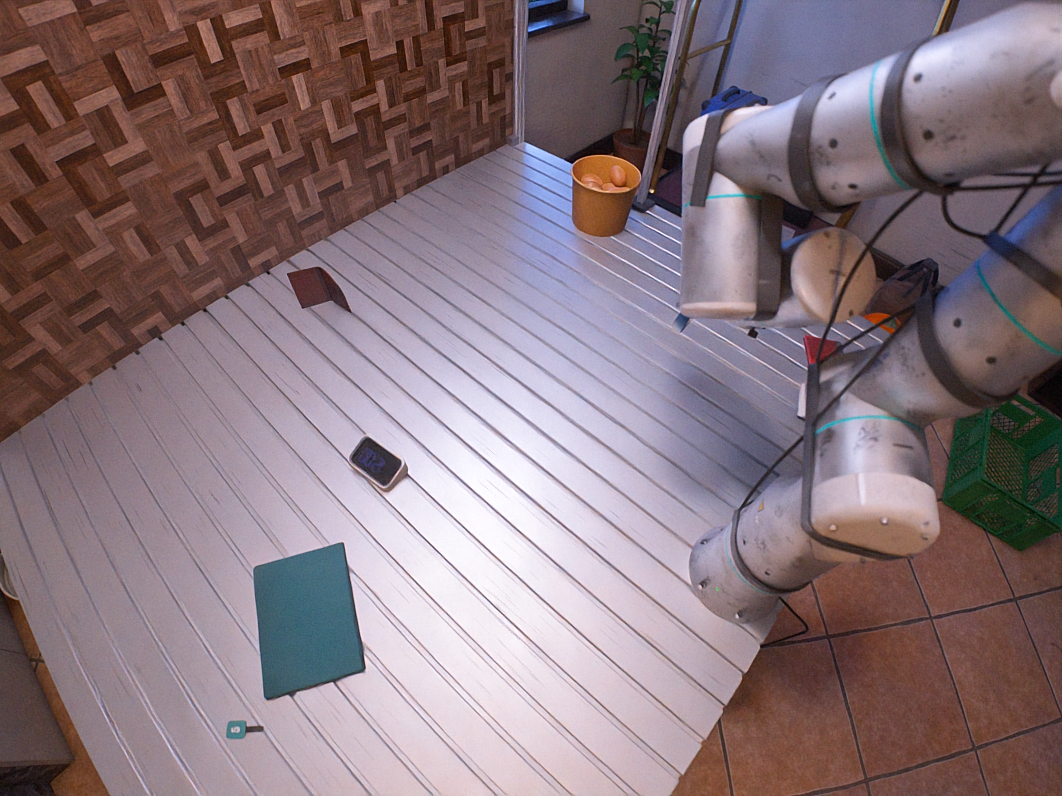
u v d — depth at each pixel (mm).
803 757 1310
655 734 627
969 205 2102
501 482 840
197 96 794
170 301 979
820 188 377
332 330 1041
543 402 955
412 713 630
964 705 1376
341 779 577
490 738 618
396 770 589
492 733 622
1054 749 1274
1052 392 2158
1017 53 220
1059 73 205
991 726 1331
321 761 588
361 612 705
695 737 634
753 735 1349
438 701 641
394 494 818
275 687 624
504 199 1332
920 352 382
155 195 837
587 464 867
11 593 1220
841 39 2049
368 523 786
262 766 577
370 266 1148
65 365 864
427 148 1289
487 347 1015
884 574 1647
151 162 798
